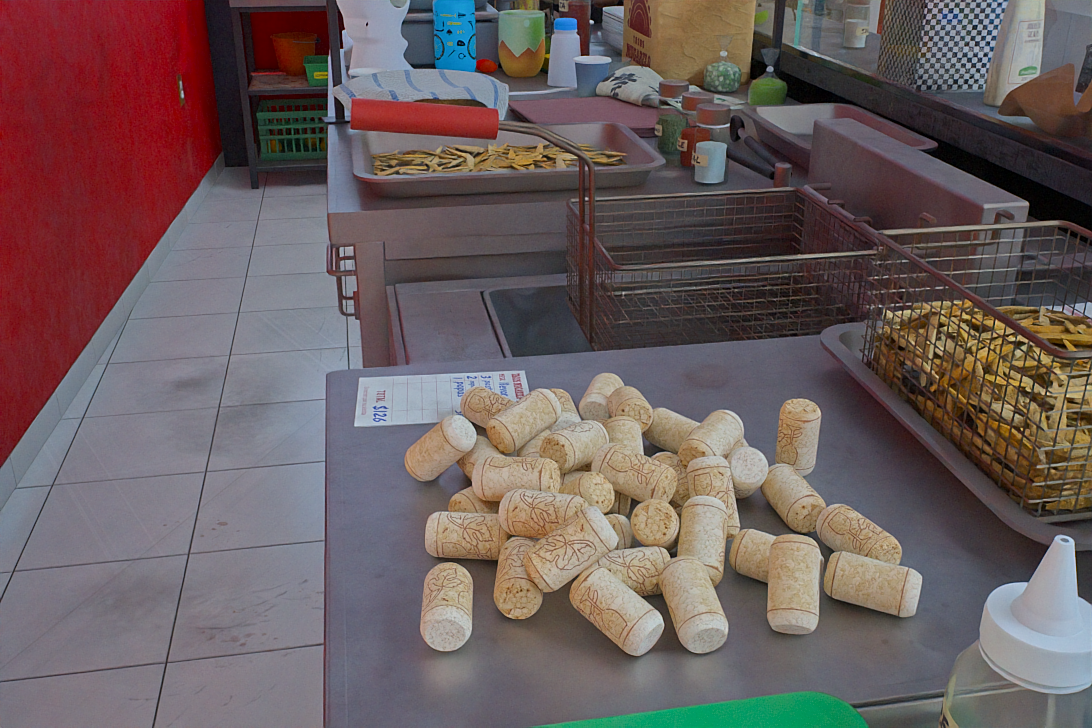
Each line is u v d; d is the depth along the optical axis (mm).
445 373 784
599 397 697
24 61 2640
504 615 528
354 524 602
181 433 2712
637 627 489
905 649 506
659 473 571
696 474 581
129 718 1798
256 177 4786
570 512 531
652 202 1217
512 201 1196
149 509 2388
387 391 753
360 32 1805
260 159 4897
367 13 1782
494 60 1994
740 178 1291
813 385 768
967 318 726
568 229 1092
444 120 919
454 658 499
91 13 3190
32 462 2576
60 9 2918
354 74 1600
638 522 543
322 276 3772
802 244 1227
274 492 2456
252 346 3212
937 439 649
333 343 3234
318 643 1975
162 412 2817
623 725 442
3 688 1863
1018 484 603
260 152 5020
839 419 720
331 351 3180
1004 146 1212
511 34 1878
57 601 2086
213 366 3081
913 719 479
